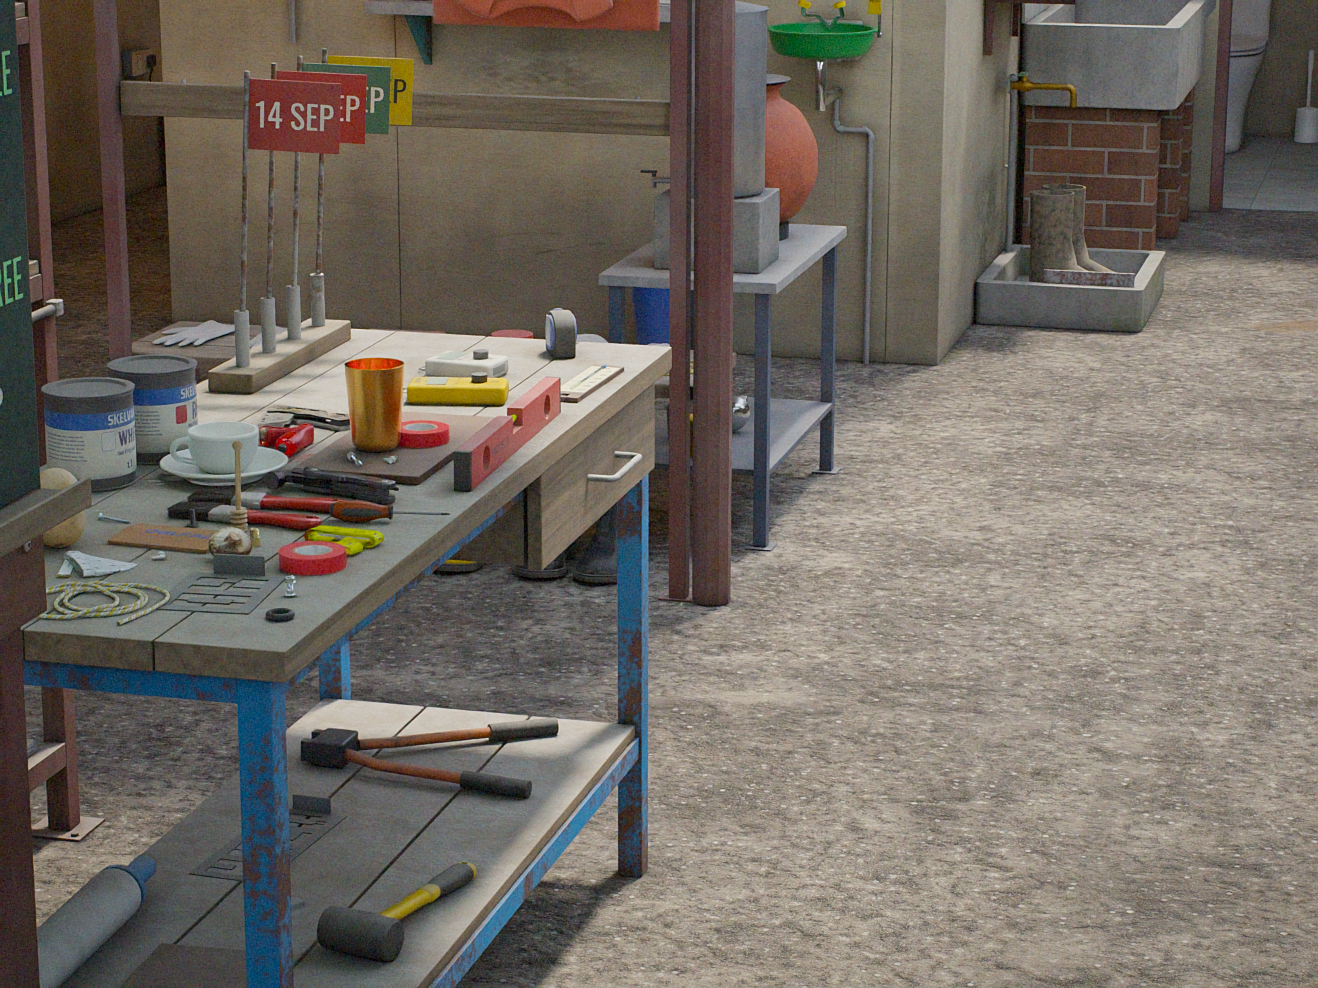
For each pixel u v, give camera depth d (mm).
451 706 5621
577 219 8686
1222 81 10980
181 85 6311
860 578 6449
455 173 8747
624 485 4455
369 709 4810
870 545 6702
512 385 4380
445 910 4011
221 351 6526
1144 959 4497
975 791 5188
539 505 4048
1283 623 6141
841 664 5872
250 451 3832
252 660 3162
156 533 3568
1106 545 6706
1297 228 10761
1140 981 4420
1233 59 12315
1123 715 5580
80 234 10585
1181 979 4427
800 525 6864
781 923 4625
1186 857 4895
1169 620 6159
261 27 8789
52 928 3770
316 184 8865
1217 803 5135
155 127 11573
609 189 8639
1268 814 5085
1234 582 6426
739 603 6268
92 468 3773
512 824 4318
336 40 8740
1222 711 5604
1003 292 9042
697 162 6029
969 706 5628
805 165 6934
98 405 3757
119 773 5267
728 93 5985
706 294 6079
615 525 6483
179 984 3750
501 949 4527
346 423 4104
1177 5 10444
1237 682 5770
